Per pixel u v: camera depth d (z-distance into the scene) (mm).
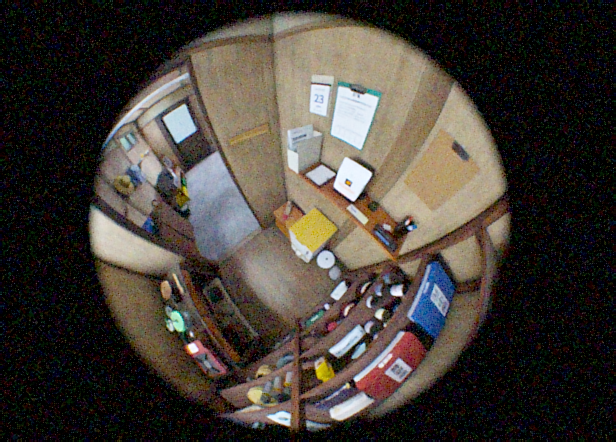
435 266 326
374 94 255
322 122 545
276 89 530
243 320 1226
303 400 137
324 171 724
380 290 621
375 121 347
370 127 383
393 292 627
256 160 940
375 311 603
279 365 571
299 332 903
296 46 197
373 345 261
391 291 650
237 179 938
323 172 720
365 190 651
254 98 512
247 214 2010
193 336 514
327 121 519
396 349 200
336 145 598
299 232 1117
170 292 655
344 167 512
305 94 458
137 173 721
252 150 838
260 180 1145
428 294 273
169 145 1725
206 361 374
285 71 376
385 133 353
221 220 1951
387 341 258
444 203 289
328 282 1548
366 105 317
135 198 713
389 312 585
